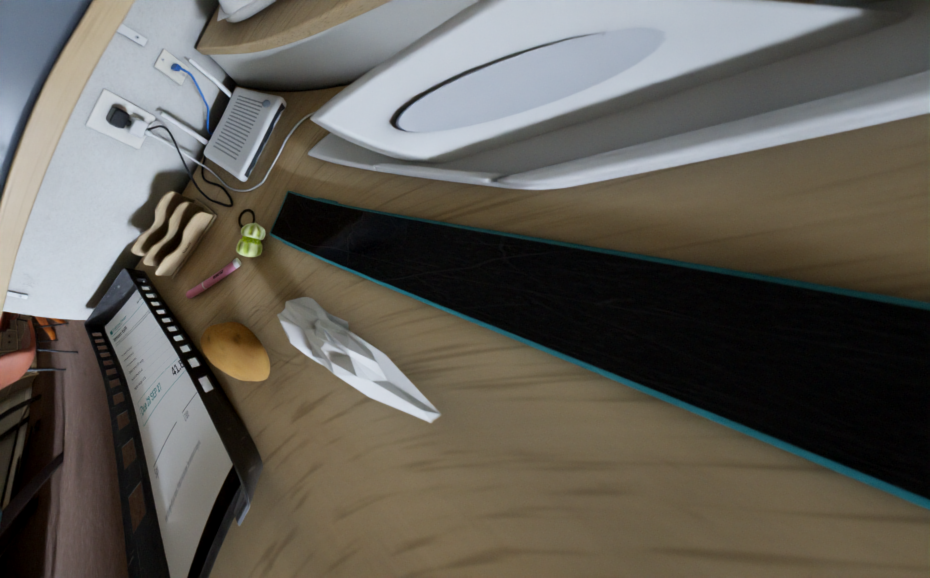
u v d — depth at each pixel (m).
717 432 0.161
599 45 0.164
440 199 0.196
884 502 0.154
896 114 0.160
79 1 0.094
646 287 0.164
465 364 0.182
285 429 0.227
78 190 0.419
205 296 0.345
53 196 0.407
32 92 0.112
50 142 0.116
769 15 0.165
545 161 0.181
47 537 1.530
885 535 0.154
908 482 0.149
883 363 0.151
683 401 0.159
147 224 0.513
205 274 0.366
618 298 0.165
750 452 0.160
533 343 0.170
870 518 0.154
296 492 0.225
